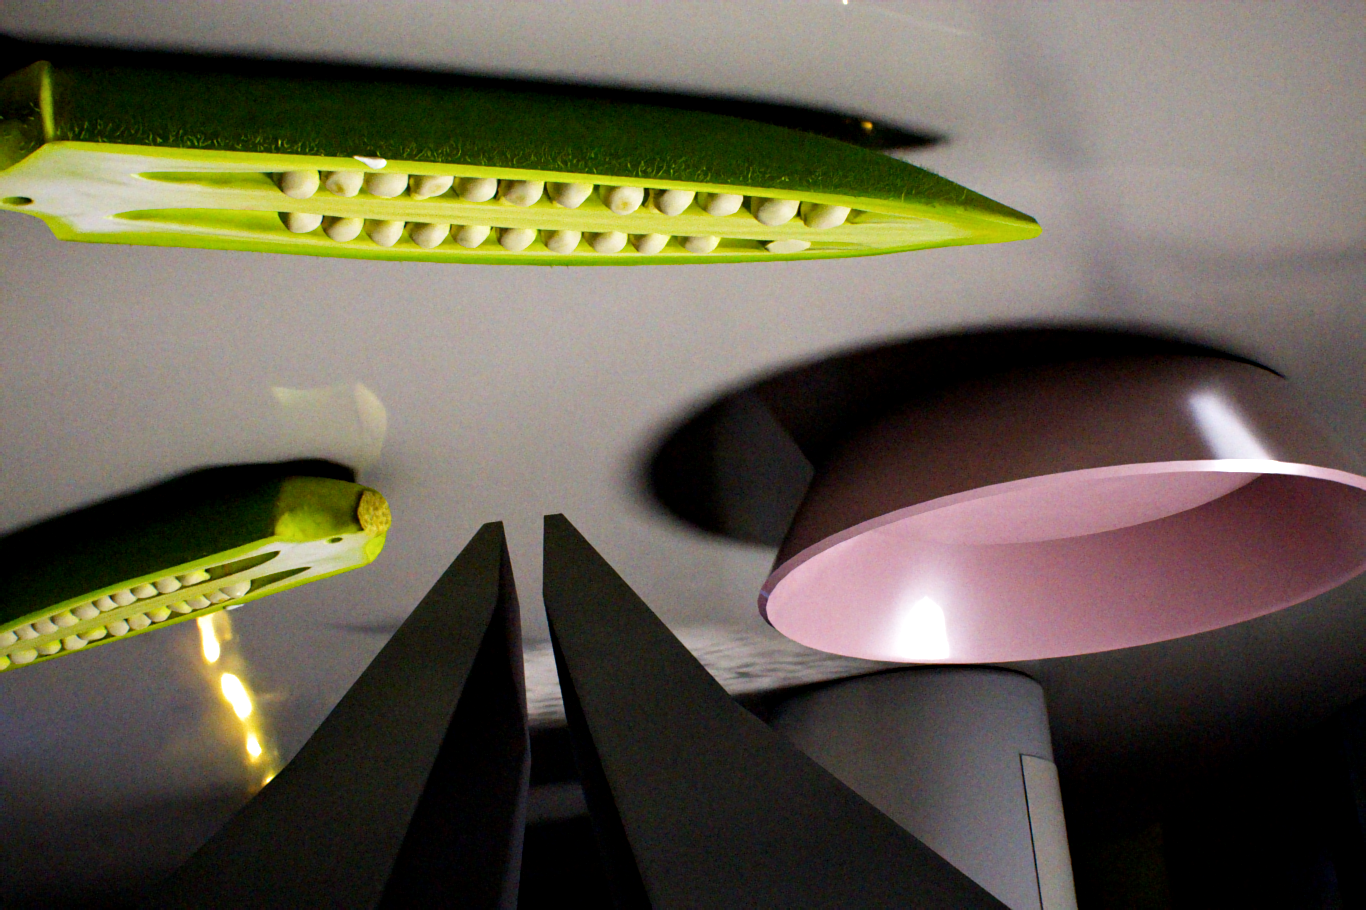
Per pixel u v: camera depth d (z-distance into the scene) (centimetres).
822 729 46.5
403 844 12.4
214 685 42.7
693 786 12.6
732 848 11.9
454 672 14.5
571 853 65.1
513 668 16.2
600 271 25.9
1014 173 24.3
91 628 34.2
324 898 11.9
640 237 22.4
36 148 19.6
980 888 11.2
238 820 12.9
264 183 20.8
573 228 22.1
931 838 44.8
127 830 55.9
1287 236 26.6
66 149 19.6
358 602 38.1
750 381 29.7
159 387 28.1
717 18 20.7
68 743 46.3
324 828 12.7
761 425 31.4
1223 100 23.1
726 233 22.5
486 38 20.6
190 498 32.2
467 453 31.4
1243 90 22.9
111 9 19.6
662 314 27.2
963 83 22.3
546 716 47.7
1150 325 29.0
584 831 61.7
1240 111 23.4
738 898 11.4
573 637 14.8
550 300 26.5
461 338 27.4
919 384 30.3
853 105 22.5
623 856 13.0
